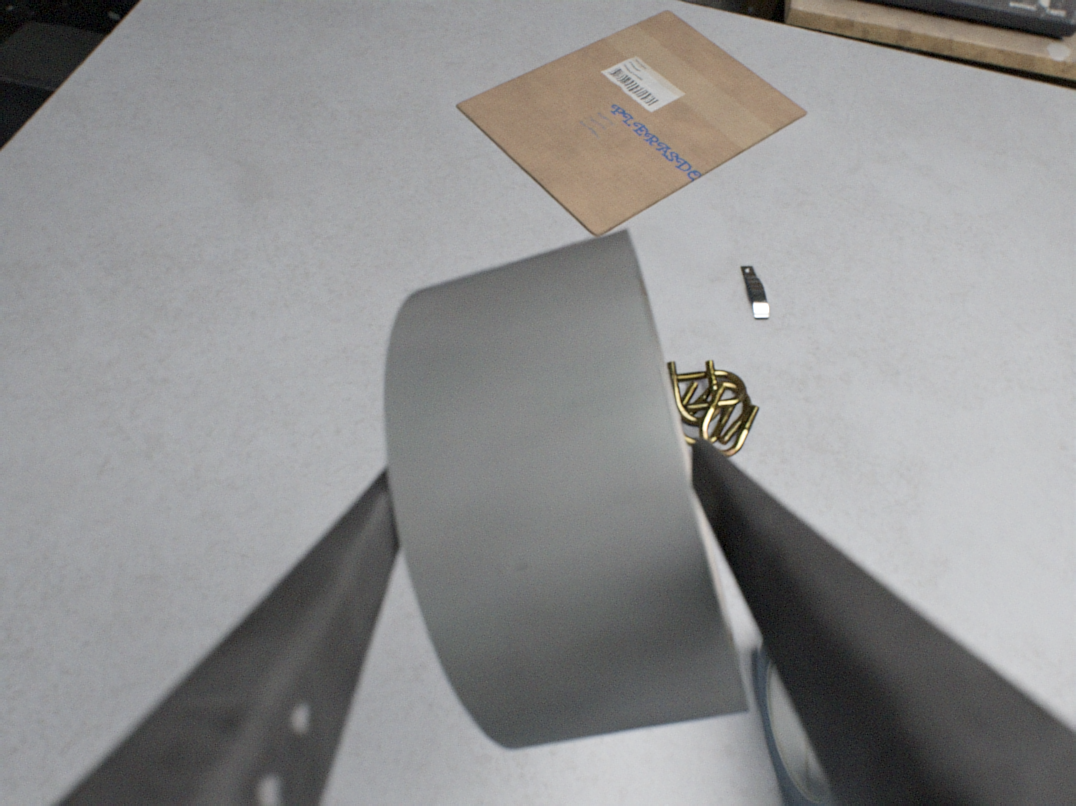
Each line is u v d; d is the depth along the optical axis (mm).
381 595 108
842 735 70
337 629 86
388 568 114
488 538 115
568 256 138
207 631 441
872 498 528
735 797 422
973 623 487
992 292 641
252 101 679
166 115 659
